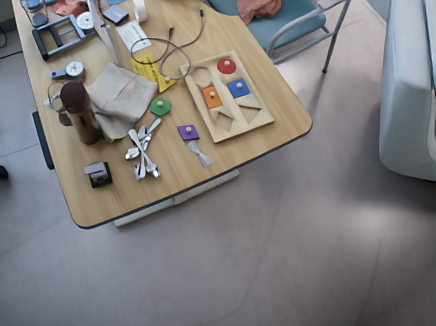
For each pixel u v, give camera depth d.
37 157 1.821
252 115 1.129
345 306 1.384
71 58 1.251
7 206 1.655
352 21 2.414
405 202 1.674
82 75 1.206
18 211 1.644
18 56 2.196
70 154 1.049
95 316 1.373
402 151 1.444
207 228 1.636
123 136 1.084
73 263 1.515
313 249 1.563
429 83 1.210
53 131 1.090
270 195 1.731
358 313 1.356
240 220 1.659
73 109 0.894
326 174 1.789
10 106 1.990
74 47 1.279
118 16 1.337
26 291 1.414
